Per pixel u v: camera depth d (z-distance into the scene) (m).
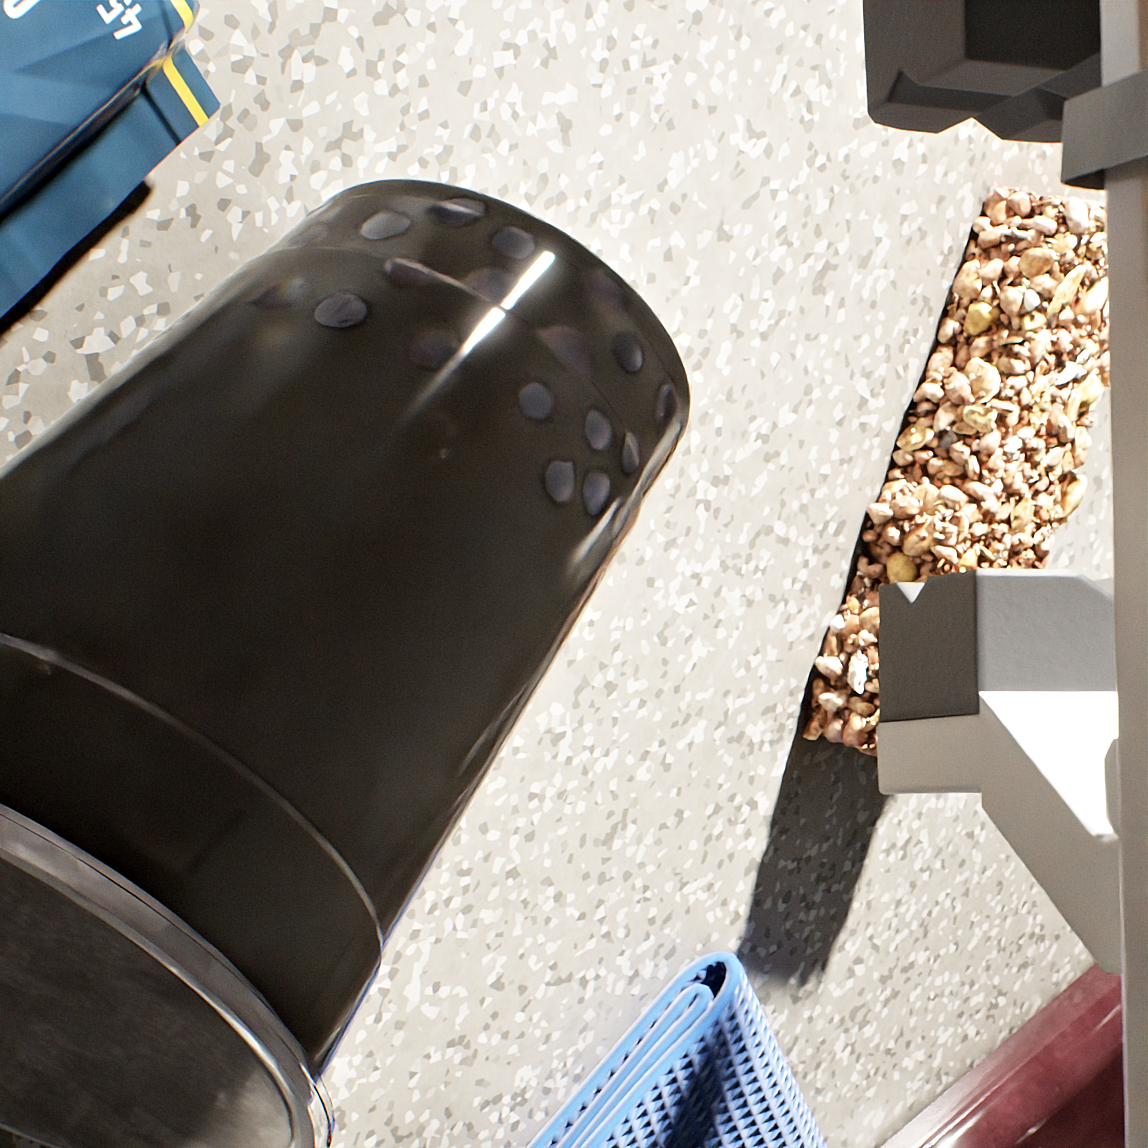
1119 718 0.138
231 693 0.322
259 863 0.317
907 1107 0.644
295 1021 0.323
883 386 0.538
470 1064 0.504
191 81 0.371
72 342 0.378
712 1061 0.546
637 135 0.456
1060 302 0.541
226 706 0.321
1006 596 0.171
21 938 0.315
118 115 0.364
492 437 0.356
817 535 0.537
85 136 0.360
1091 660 0.173
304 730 0.327
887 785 0.181
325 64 0.397
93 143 0.362
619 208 0.459
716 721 0.530
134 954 0.306
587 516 0.370
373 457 0.345
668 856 0.533
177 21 0.358
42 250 0.361
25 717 0.308
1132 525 0.135
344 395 0.348
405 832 0.341
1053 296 0.536
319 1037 0.330
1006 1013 0.669
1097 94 0.135
